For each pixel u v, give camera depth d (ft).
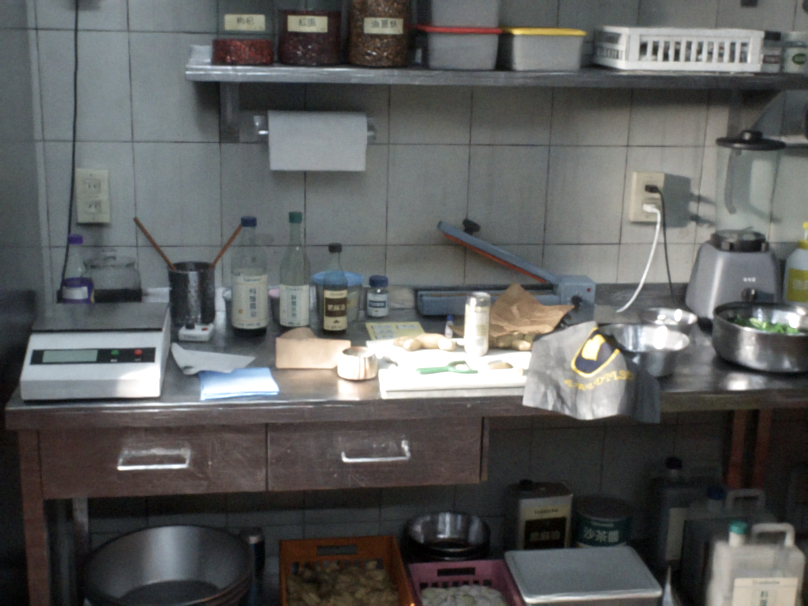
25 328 7.915
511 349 8.018
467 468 7.401
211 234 8.839
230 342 8.189
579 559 8.819
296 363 7.650
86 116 8.458
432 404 7.204
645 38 8.071
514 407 7.295
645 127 9.123
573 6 8.770
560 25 8.796
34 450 6.971
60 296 8.646
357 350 7.633
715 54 8.181
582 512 9.293
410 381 7.295
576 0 8.761
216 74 7.683
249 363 7.740
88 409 6.879
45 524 7.159
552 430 9.745
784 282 9.399
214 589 8.778
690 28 8.863
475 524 9.508
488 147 8.979
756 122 9.250
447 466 7.375
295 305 8.287
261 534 9.189
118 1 8.270
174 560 8.903
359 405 7.133
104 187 8.475
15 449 7.518
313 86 8.644
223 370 7.442
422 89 8.773
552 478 9.872
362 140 8.361
